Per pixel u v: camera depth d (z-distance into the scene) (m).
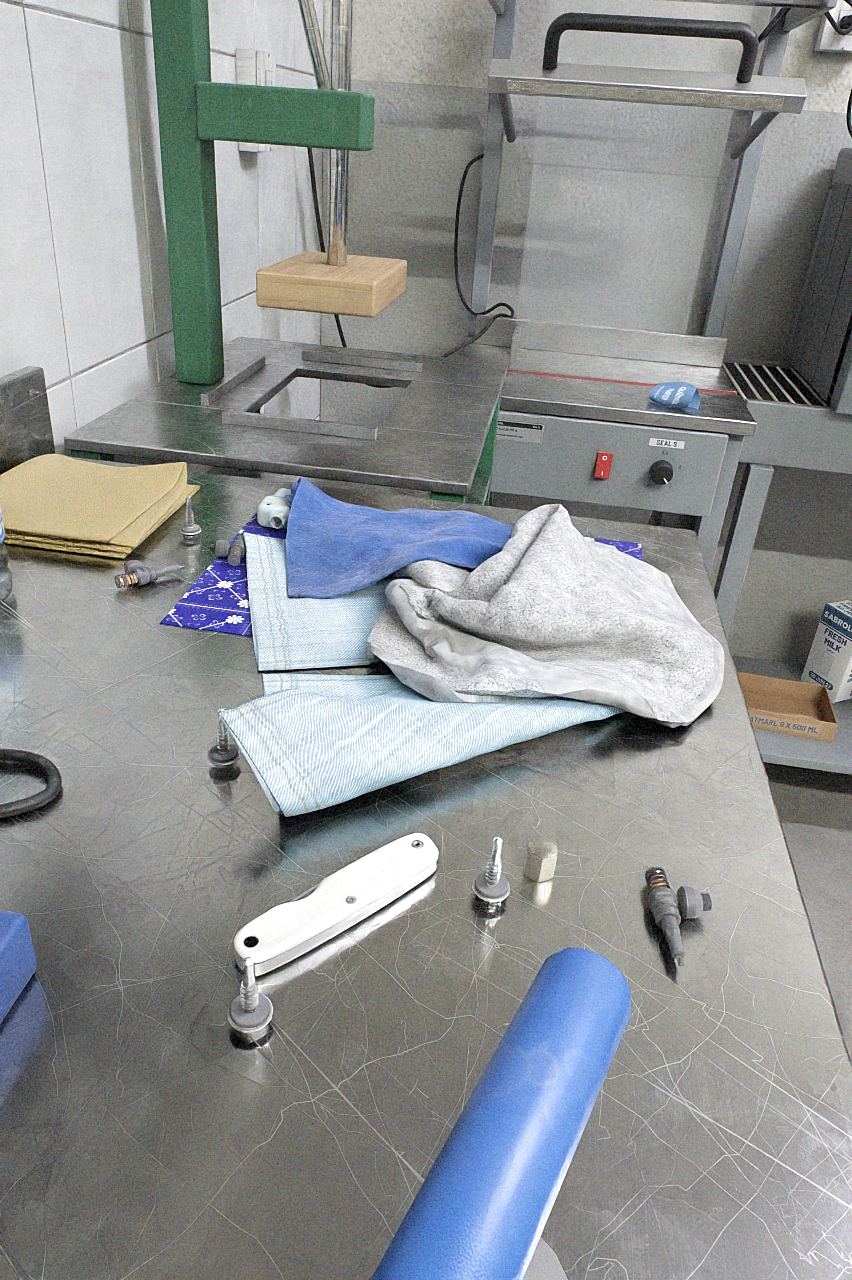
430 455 0.862
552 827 0.423
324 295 0.891
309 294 0.892
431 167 1.610
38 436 0.793
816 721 1.663
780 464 1.391
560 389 1.366
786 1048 0.327
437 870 0.394
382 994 0.336
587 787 0.451
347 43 0.858
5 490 0.698
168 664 0.526
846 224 1.372
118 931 0.354
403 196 1.640
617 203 1.591
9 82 0.719
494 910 0.376
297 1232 0.262
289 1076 0.305
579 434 1.317
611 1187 0.279
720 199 1.562
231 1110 0.293
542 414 1.318
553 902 0.382
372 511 0.726
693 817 0.436
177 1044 0.312
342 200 0.925
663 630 0.523
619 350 1.584
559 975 0.218
